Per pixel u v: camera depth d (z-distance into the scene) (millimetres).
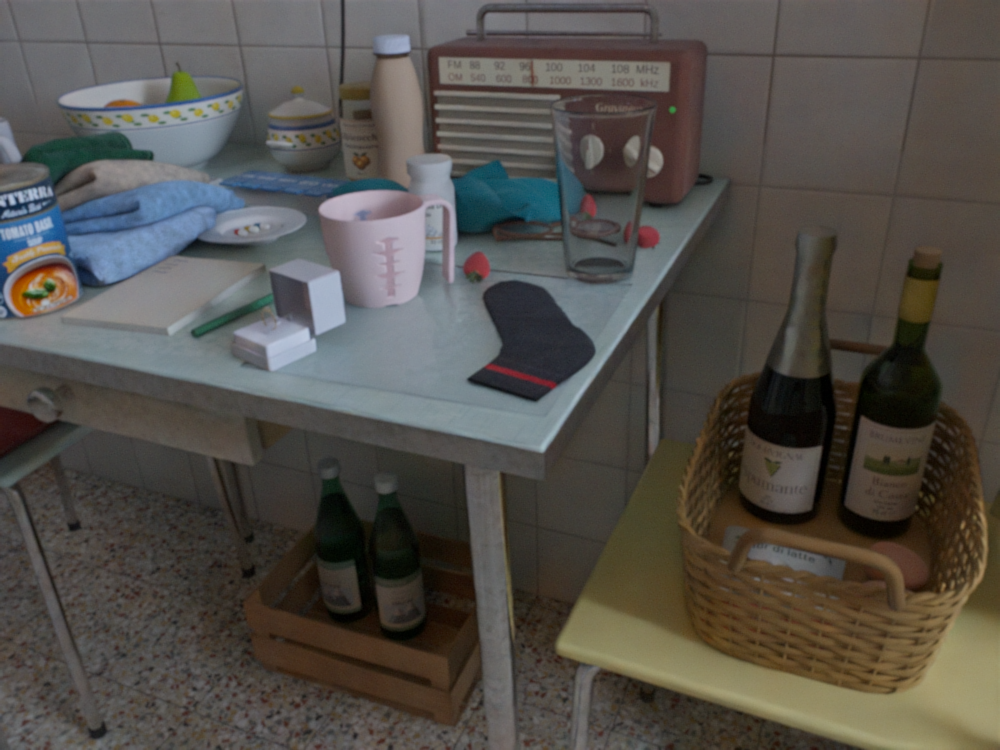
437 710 1235
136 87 1240
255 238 851
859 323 1060
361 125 1024
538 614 1452
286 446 1583
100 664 1388
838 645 692
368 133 1029
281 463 1609
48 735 1268
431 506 1501
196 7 1239
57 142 841
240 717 1284
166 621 1470
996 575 834
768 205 1041
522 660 1363
